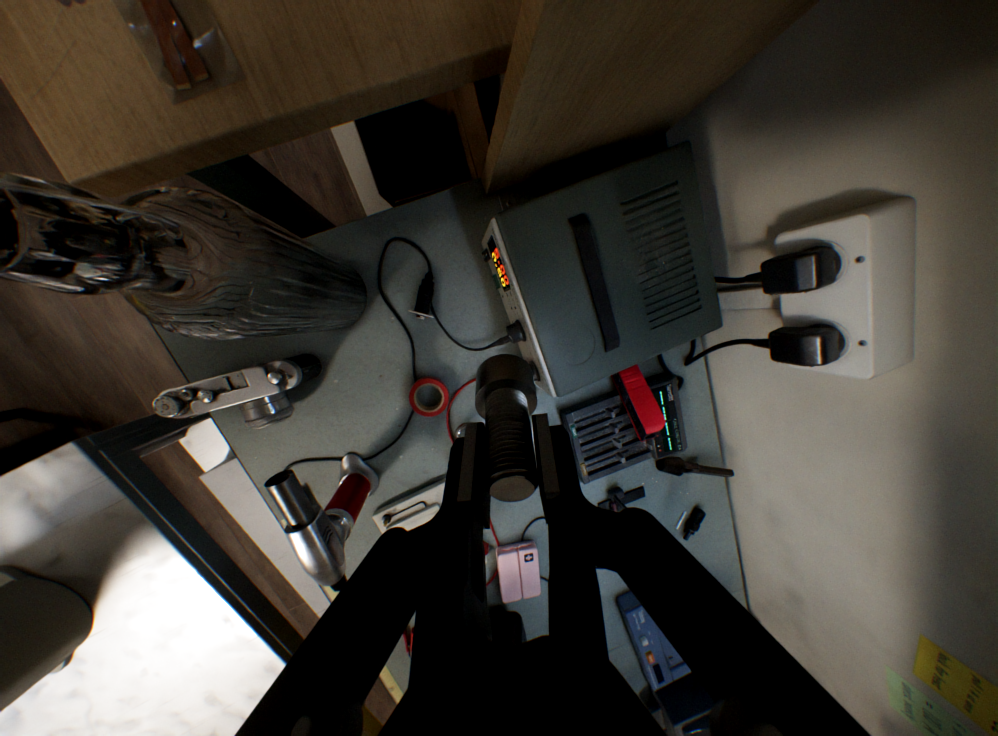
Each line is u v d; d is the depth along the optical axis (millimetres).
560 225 294
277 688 72
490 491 107
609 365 333
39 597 414
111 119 214
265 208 385
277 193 379
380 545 93
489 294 397
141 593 454
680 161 300
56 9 199
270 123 231
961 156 206
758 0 198
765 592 562
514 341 345
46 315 956
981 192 204
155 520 442
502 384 134
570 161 360
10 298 933
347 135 833
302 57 224
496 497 109
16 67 202
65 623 423
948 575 296
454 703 60
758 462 467
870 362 260
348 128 831
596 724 54
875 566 358
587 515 87
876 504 333
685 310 334
